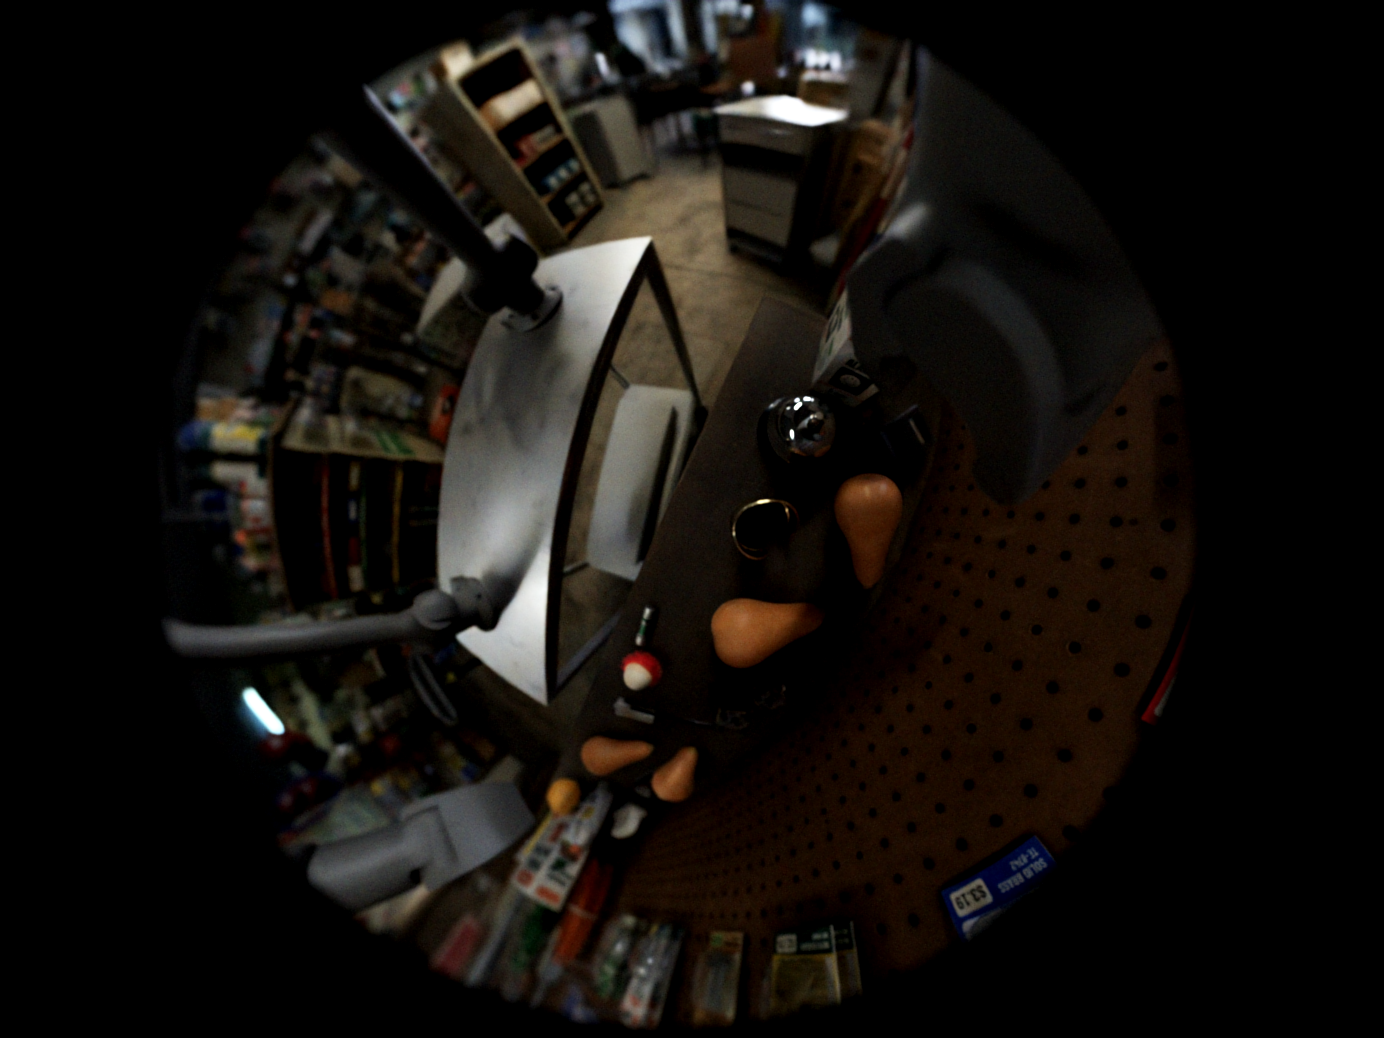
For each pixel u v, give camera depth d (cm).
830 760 12.9
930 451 18.6
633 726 27.5
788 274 97.3
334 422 44.6
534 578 29.5
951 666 8.6
